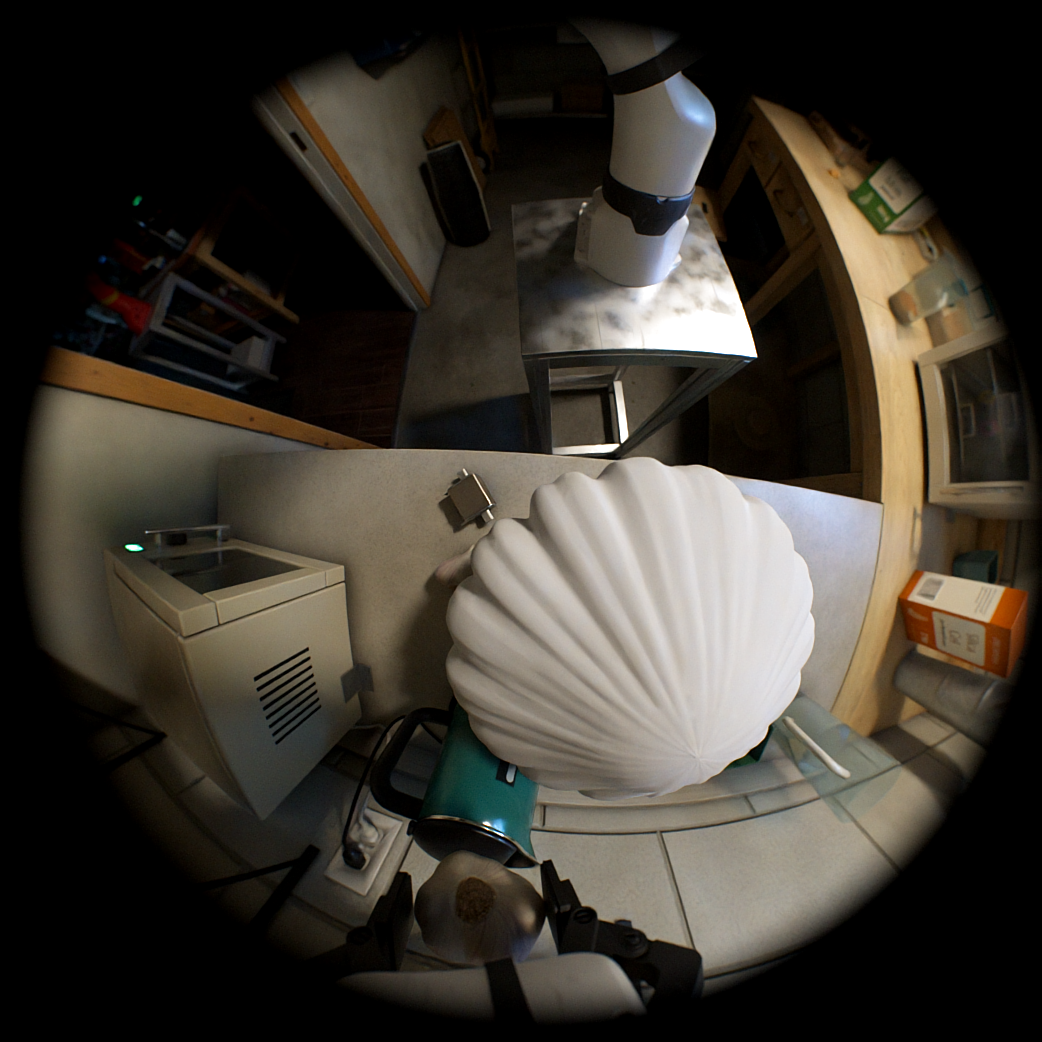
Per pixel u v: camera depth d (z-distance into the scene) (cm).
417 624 37.0
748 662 9.5
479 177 107.2
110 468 19.0
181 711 14.1
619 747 9.6
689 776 8.7
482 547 16.3
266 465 39.1
